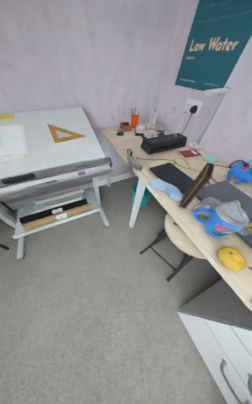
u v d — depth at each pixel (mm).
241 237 441
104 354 724
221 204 400
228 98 706
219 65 696
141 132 1030
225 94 674
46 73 768
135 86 1009
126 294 910
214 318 532
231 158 777
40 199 1249
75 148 718
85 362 704
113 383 660
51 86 818
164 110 1141
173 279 976
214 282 967
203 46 738
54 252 1099
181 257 1086
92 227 1267
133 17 744
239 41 603
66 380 664
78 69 810
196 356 724
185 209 535
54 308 854
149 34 823
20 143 685
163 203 563
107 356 719
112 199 1524
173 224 682
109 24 727
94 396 633
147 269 1020
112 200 1513
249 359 409
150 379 669
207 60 739
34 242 1156
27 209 1201
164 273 1003
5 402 619
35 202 1207
